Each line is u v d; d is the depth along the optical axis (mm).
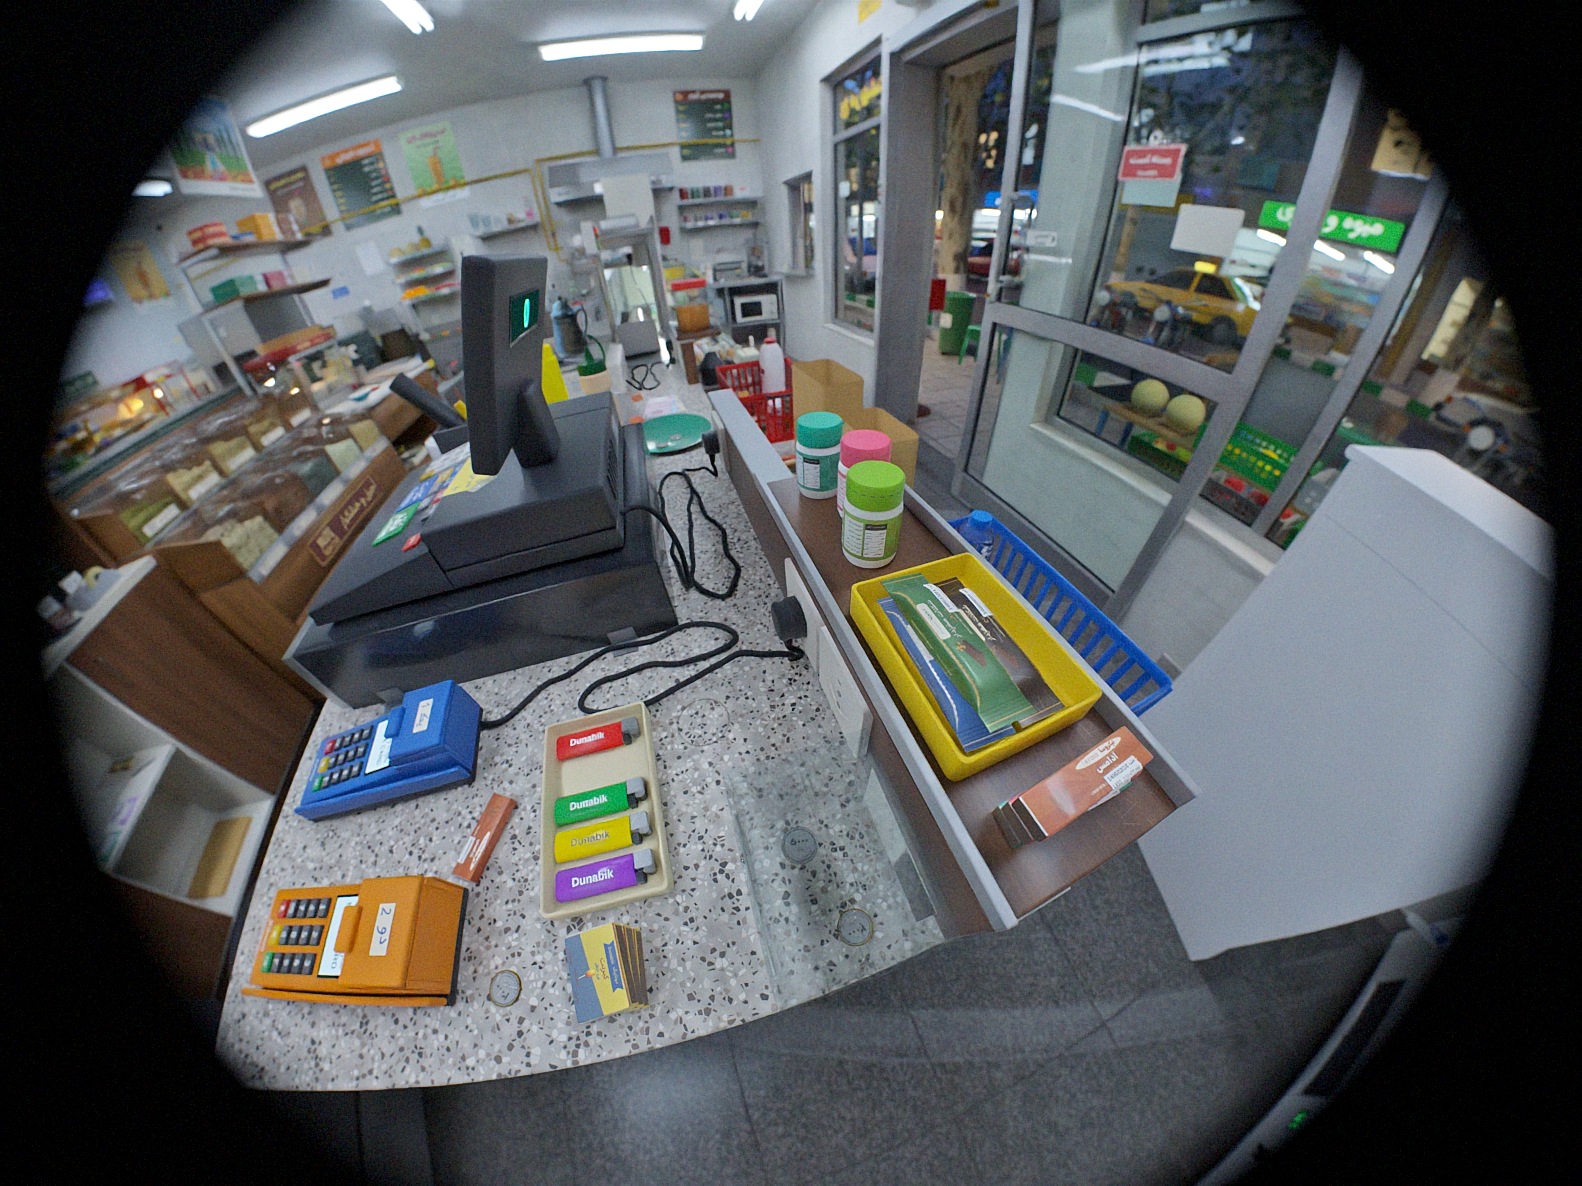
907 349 2643
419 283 3305
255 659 1035
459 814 316
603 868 279
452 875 276
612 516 399
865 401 3130
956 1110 583
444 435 558
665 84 2975
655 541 456
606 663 446
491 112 2657
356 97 1705
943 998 754
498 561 382
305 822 291
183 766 747
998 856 175
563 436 477
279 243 1336
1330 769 491
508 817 315
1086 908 855
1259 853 603
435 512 362
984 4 962
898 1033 709
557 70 2372
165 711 688
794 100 2639
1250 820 635
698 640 467
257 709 995
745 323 4245
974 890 163
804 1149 549
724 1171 517
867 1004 759
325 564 1246
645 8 1776
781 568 481
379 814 308
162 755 664
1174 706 863
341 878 260
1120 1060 596
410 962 188
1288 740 576
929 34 1325
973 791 200
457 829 306
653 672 436
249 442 1163
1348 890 419
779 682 422
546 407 424
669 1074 656
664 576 460
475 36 1630
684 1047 698
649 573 421
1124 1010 670
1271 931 539
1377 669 429
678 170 3518
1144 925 797
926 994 765
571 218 3483
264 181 2160
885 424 868
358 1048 171
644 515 477
